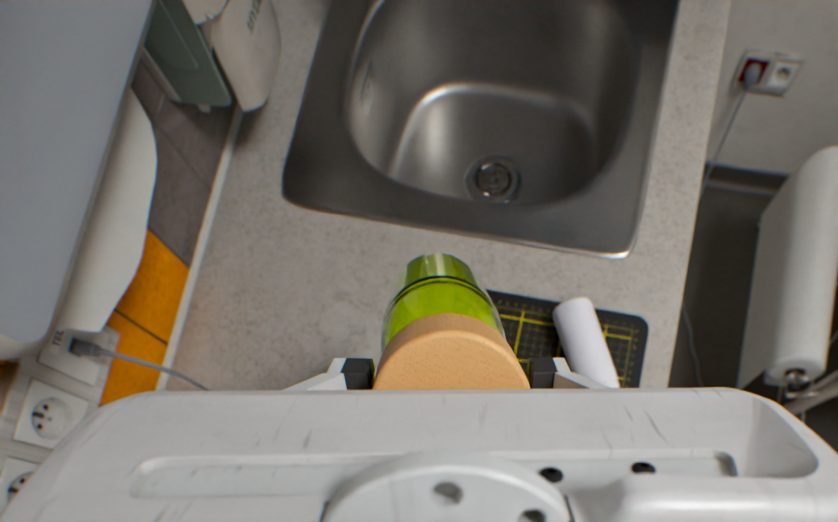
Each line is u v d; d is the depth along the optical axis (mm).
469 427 127
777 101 1258
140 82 464
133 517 96
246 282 573
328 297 568
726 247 1502
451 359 161
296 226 579
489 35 686
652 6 601
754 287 1197
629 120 584
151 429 122
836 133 1309
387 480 90
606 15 615
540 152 749
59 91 282
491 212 574
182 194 538
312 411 131
